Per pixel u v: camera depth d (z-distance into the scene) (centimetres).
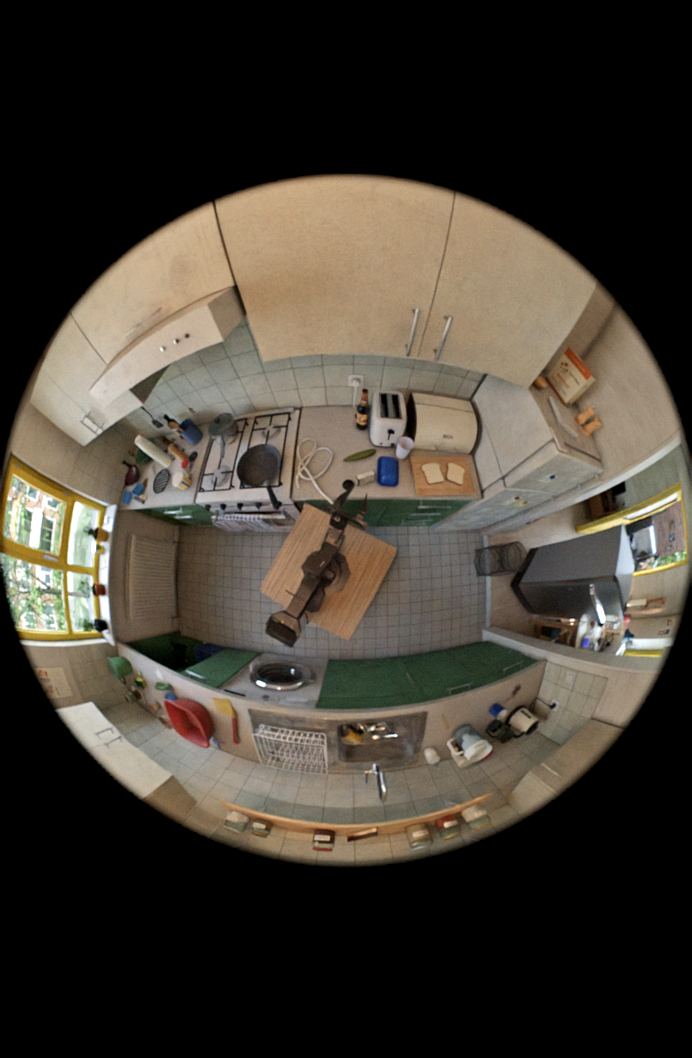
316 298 32.1
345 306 35.0
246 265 17.6
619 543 55.4
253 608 169.5
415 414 91.5
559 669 57.8
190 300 21.4
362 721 71.1
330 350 50.2
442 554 180.5
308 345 47.8
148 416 89.3
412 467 101.0
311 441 107.0
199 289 19.3
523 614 161.5
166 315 21.9
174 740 46.6
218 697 72.3
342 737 80.6
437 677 103.3
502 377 50.5
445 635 161.7
